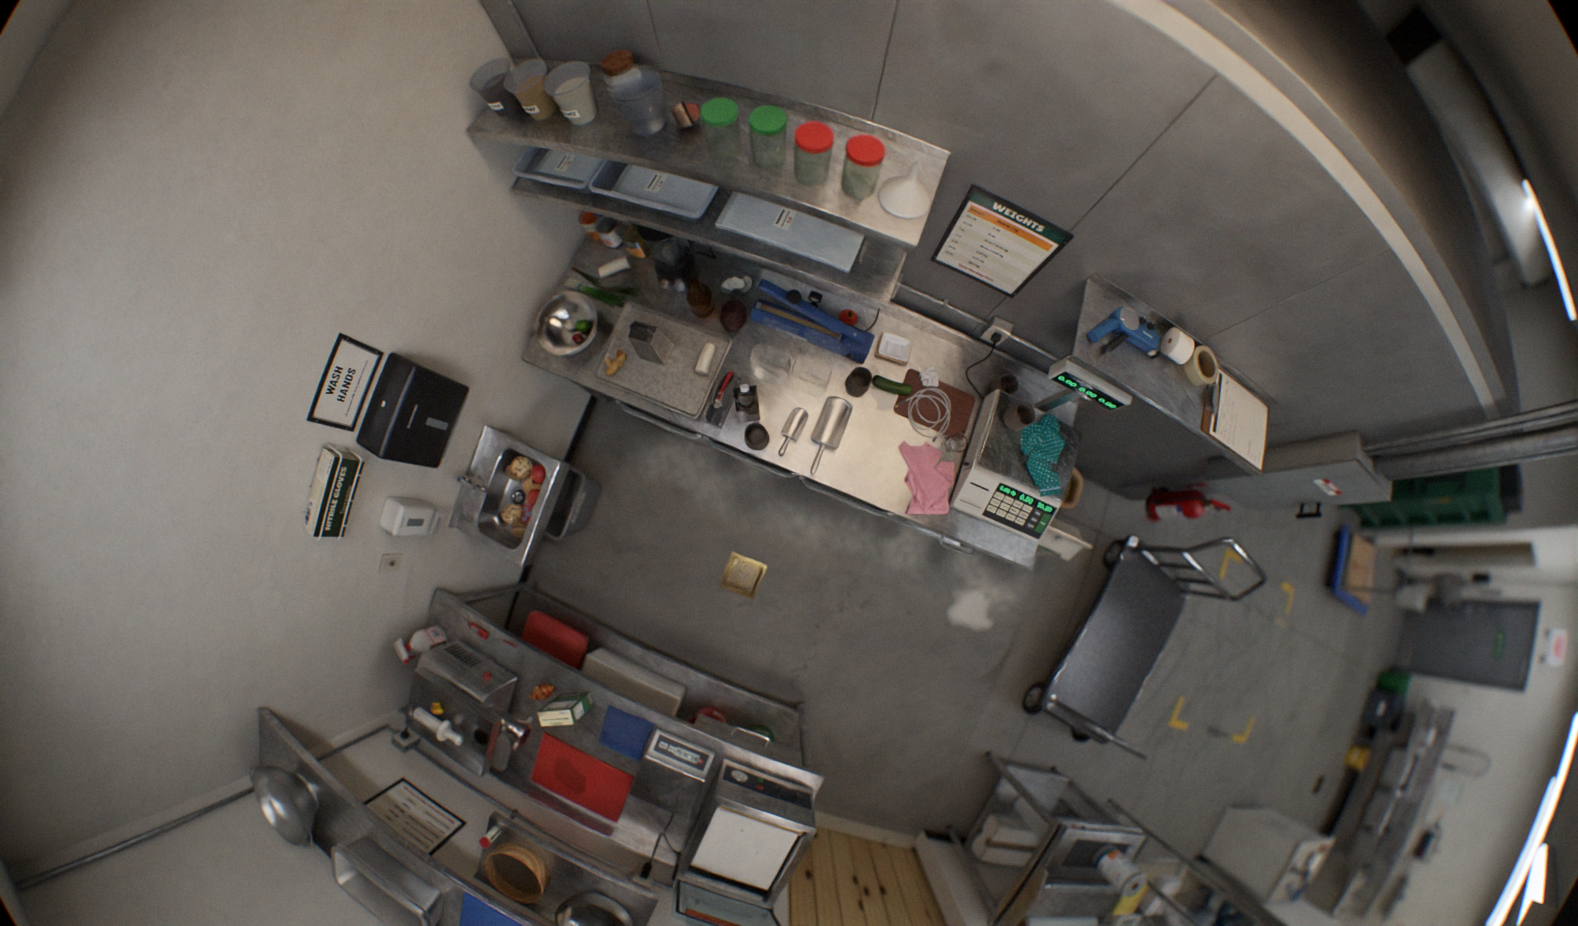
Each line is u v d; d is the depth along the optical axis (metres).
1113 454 2.140
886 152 0.982
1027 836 2.073
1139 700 2.511
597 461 2.666
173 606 0.523
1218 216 0.688
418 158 0.913
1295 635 2.530
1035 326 1.483
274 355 0.735
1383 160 0.313
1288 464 1.165
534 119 0.999
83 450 0.261
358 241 0.860
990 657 2.556
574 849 1.390
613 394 1.787
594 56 0.959
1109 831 1.555
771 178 0.972
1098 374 1.116
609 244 1.805
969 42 0.645
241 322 0.611
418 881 0.742
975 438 1.706
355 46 0.546
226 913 0.304
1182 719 2.487
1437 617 1.963
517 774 1.625
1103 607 2.297
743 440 1.770
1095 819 2.235
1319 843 1.474
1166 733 2.479
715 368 1.794
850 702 2.532
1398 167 0.317
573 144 0.987
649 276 1.838
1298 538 2.616
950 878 1.946
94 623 0.279
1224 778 2.415
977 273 1.357
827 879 1.933
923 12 0.620
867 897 1.848
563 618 2.359
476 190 1.182
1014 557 1.728
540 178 1.215
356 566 1.223
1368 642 2.491
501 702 1.555
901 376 1.797
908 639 2.569
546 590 2.588
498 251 1.420
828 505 2.645
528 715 1.655
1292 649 2.518
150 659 0.435
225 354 0.593
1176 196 0.718
